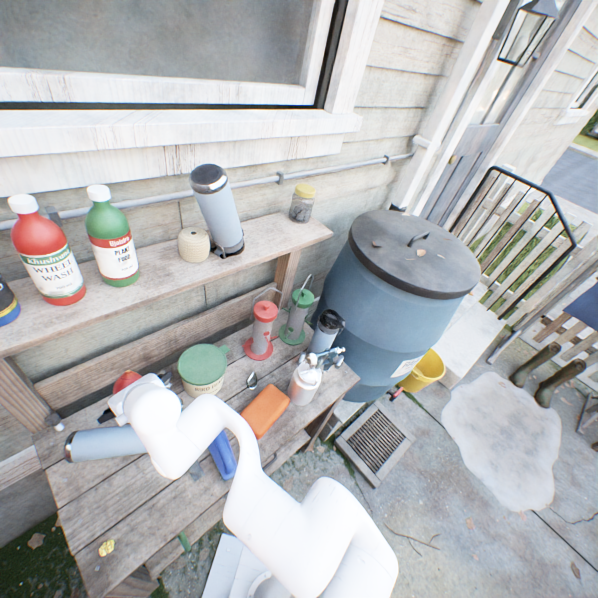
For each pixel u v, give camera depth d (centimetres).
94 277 68.5
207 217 70.2
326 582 38.9
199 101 74.9
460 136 169.4
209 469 88.9
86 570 69.8
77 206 66.5
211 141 71.2
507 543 167.3
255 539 40.8
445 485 182.1
